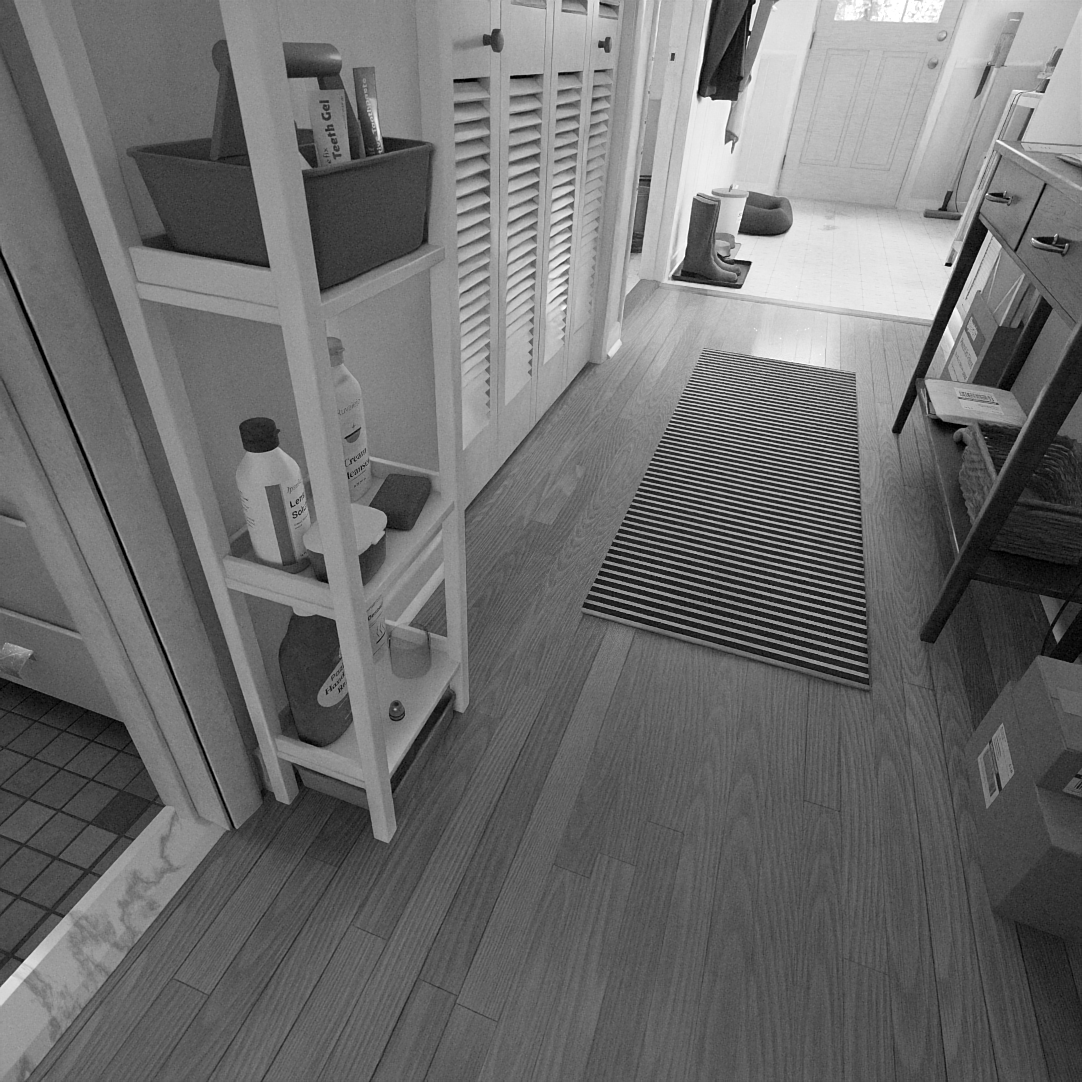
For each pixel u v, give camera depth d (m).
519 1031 0.826
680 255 3.736
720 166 4.509
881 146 5.234
